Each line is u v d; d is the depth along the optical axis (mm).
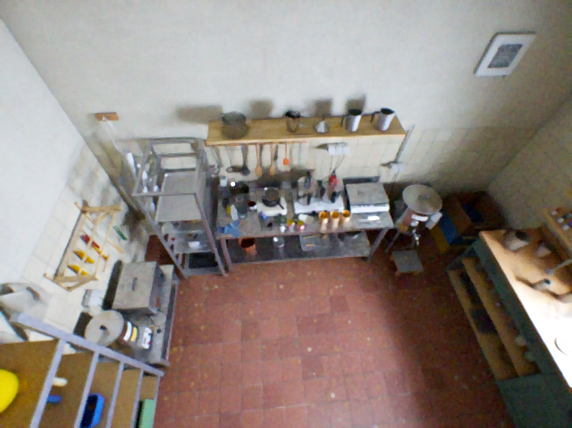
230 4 1727
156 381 2615
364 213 2931
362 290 3324
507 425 2603
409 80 2239
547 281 2378
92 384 1915
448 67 2180
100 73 1986
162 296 2799
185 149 2592
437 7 1841
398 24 1902
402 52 2056
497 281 2641
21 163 1765
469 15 1896
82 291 2276
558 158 2614
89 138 2408
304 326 3069
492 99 2453
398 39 1980
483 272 3059
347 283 3369
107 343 2084
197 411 2605
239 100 2247
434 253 3638
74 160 2271
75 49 1850
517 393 2503
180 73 2036
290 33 1888
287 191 3078
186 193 2112
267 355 2892
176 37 1846
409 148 2833
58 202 2064
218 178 2935
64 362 1673
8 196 1662
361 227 2828
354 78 2184
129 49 1879
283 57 2009
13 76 1742
